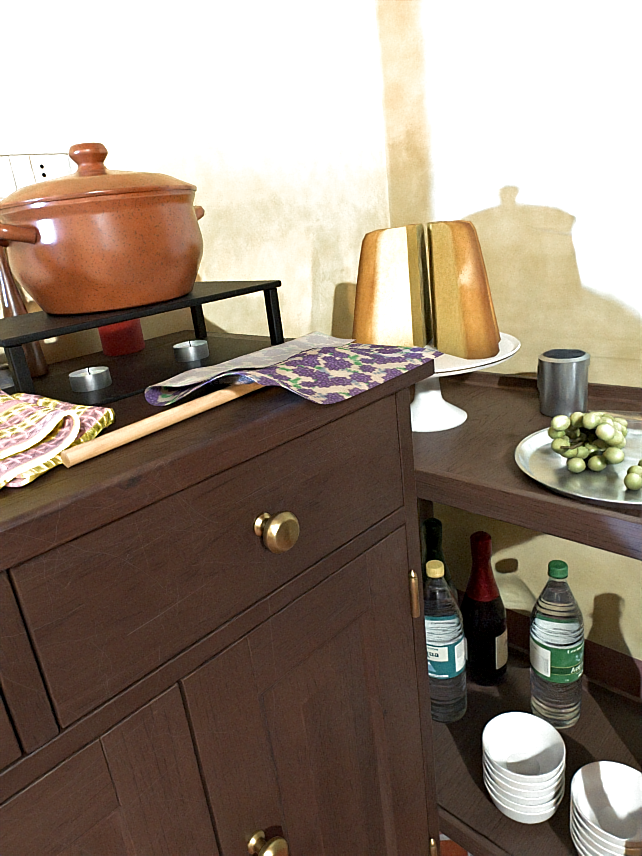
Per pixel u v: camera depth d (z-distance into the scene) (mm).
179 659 459
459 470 776
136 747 443
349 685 625
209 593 470
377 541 623
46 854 404
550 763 921
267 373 524
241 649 504
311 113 1017
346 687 620
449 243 829
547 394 908
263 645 522
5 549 335
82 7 735
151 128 821
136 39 788
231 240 942
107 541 401
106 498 374
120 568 411
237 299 967
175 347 680
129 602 420
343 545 582
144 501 393
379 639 647
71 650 394
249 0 899
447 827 930
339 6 1025
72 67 738
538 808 884
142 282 555
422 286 935
